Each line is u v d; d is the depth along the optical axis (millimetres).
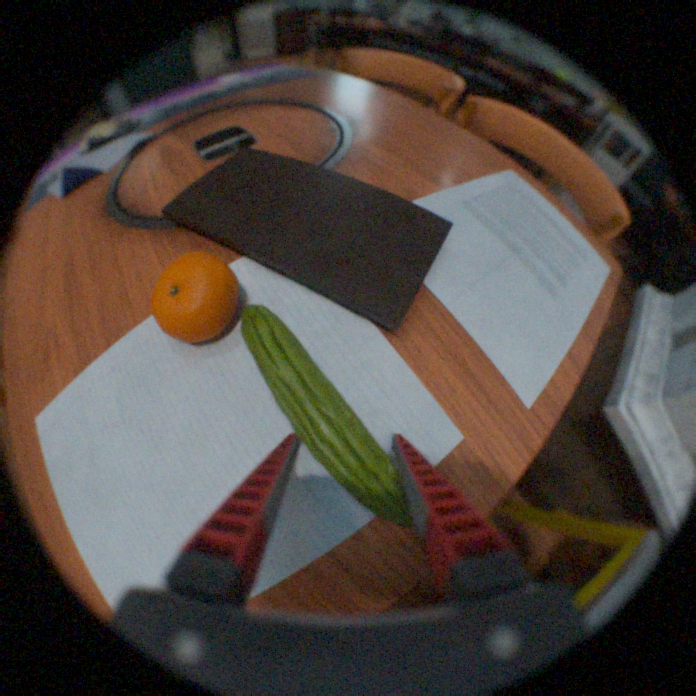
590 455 477
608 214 361
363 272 196
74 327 174
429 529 82
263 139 290
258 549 73
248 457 162
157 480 146
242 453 162
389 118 344
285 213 211
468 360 202
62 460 133
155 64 683
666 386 278
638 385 323
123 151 266
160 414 162
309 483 161
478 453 178
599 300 254
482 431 184
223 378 177
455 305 218
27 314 169
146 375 170
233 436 165
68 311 178
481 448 180
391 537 153
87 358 167
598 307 249
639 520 376
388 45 1944
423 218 226
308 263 194
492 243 253
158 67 710
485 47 904
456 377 196
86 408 153
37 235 207
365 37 1683
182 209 206
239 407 172
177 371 175
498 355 207
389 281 195
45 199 235
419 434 179
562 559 755
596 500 511
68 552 107
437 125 357
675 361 285
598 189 379
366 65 545
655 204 1063
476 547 71
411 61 504
